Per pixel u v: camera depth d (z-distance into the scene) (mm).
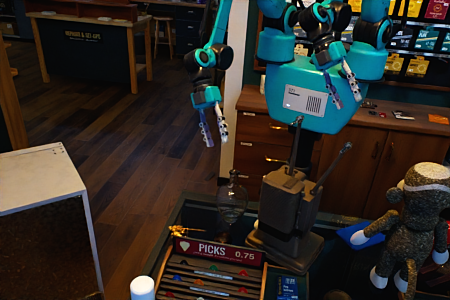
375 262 1287
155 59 6115
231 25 2356
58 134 3604
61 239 1481
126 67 4561
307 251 1038
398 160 2194
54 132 3636
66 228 1470
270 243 1047
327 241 1303
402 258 892
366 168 2258
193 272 939
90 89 4723
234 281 923
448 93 2333
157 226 2530
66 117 3952
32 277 1489
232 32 2377
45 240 1443
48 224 1417
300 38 2302
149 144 3543
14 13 6559
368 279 1333
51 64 4721
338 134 2178
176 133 3785
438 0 1977
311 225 1024
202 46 1212
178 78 5330
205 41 1215
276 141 2272
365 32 1254
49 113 4013
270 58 1446
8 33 6598
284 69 1442
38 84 4762
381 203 2364
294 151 924
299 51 2223
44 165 1564
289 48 1437
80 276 1625
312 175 2349
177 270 943
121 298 2004
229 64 1214
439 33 2153
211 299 900
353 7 2067
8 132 2893
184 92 4843
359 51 1279
